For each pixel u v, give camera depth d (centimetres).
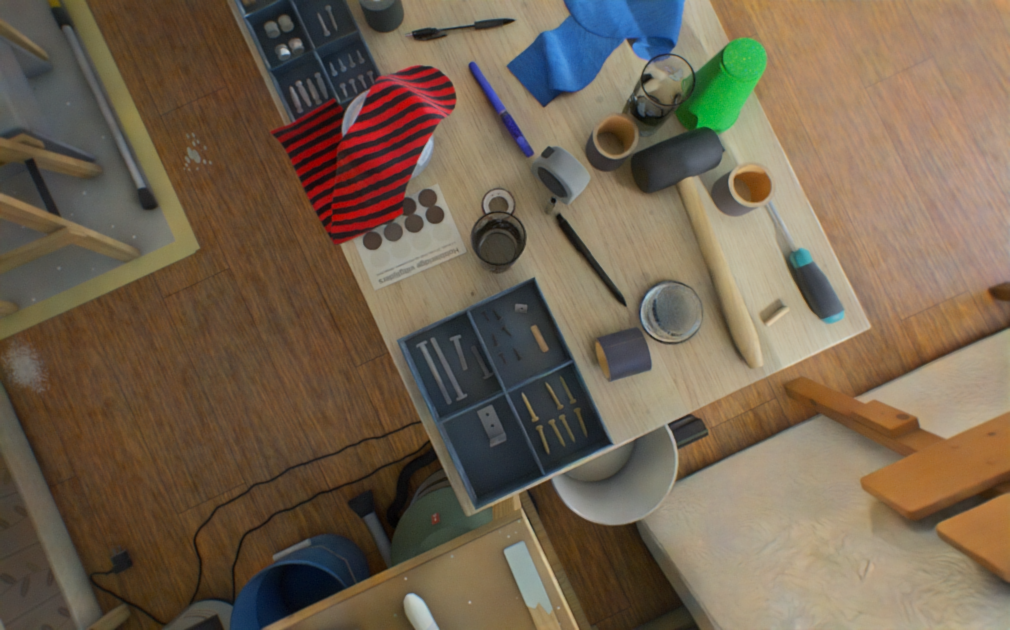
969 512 83.7
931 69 144.1
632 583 139.1
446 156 68.0
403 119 62.9
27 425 140.0
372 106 63.0
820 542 98.4
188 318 141.1
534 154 68.1
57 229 118.3
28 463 137.1
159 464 139.7
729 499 119.8
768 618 89.0
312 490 139.7
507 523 65.9
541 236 67.7
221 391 140.5
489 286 67.5
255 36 67.4
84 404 140.2
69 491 139.4
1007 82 144.1
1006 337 133.4
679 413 67.0
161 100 143.1
